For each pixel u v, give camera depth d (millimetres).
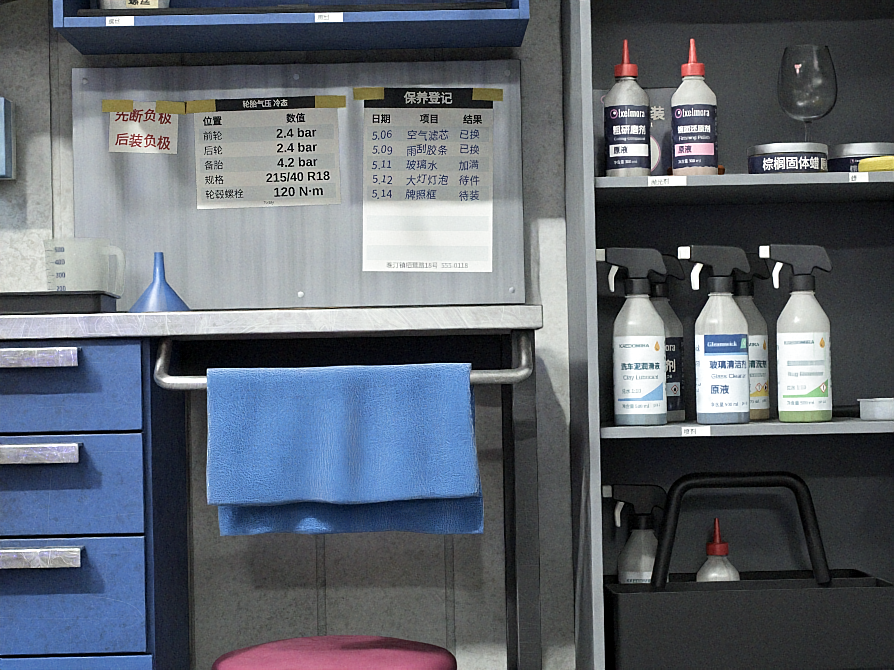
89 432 3029
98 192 3062
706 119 2759
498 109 3071
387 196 3066
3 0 2918
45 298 2652
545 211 3101
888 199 3020
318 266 3064
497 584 3090
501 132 3070
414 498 2559
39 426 2638
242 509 2602
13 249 3091
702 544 3037
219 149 3065
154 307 2926
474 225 3067
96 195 3062
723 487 2854
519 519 2653
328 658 2689
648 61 3049
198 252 3062
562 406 3096
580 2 2714
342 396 2567
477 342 3016
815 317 2757
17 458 2603
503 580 3090
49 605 2634
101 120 3064
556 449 3095
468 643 3088
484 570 3090
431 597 3089
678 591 2848
